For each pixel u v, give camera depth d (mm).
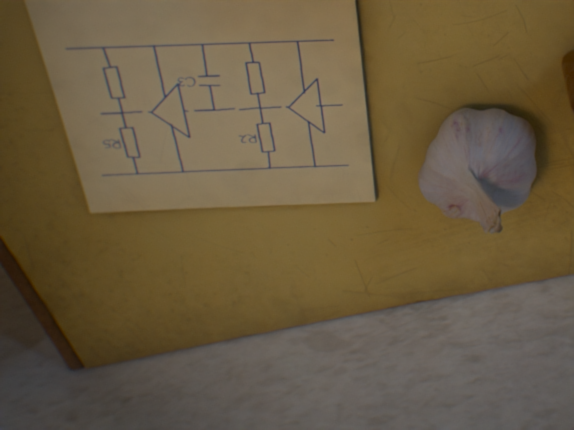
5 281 674
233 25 442
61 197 503
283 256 523
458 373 492
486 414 466
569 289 522
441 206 457
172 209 506
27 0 437
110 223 512
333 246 519
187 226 512
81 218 510
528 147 444
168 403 531
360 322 543
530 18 444
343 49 448
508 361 490
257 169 485
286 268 528
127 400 541
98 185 491
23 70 463
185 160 483
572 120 473
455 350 506
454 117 449
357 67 453
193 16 440
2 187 500
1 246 520
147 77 457
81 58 452
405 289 535
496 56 455
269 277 531
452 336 515
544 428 451
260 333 557
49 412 551
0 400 571
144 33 445
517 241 515
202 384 535
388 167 490
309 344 539
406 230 512
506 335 505
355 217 508
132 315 547
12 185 499
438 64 457
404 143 482
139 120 470
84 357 564
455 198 446
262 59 451
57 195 502
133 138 476
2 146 486
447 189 445
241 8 437
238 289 536
